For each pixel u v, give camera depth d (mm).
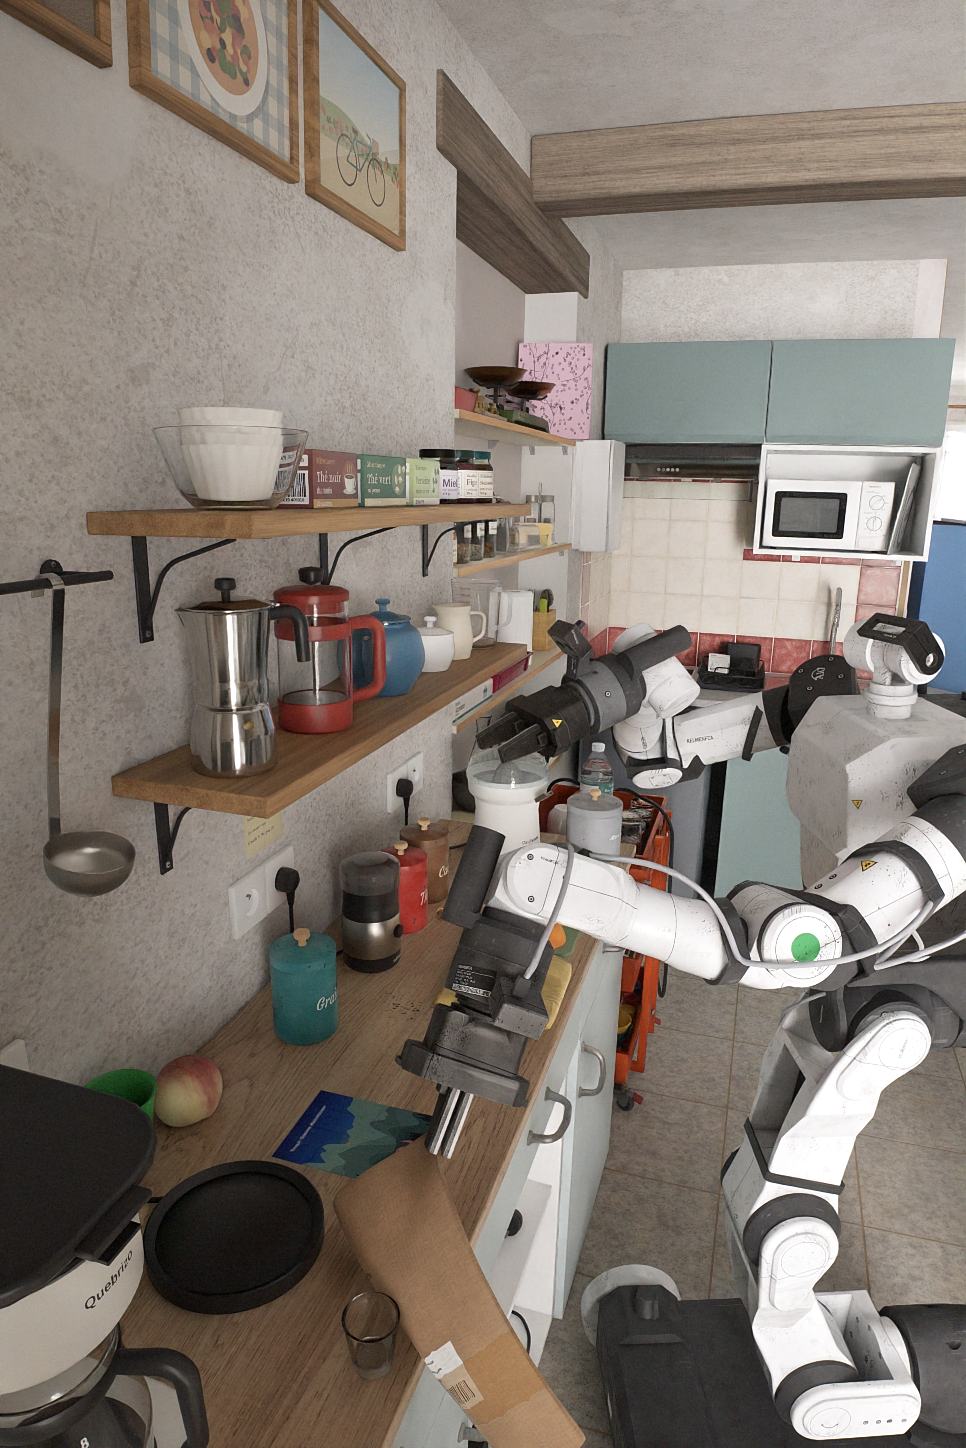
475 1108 1087
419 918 1523
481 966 787
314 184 1226
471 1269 707
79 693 922
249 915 1275
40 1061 912
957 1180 2139
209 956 1202
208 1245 854
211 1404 712
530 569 3147
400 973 1394
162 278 974
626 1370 1465
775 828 3303
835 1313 1460
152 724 1042
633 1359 1485
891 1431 1298
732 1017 2841
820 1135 1194
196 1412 585
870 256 3240
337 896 1574
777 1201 1216
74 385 869
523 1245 1445
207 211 1034
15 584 745
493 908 818
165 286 980
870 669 1081
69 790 921
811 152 2024
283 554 1287
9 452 802
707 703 3287
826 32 1648
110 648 960
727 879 3412
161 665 1047
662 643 1110
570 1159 1565
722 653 3846
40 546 850
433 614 1895
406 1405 729
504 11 1616
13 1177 529
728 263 3426
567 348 2817
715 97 1962
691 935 828
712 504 3704
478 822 1827
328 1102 1091
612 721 1119
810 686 1272
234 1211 898
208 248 1045
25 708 853
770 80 1865
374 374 1510
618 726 1317
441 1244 732
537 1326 1637
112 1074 976
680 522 3764
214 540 1123
